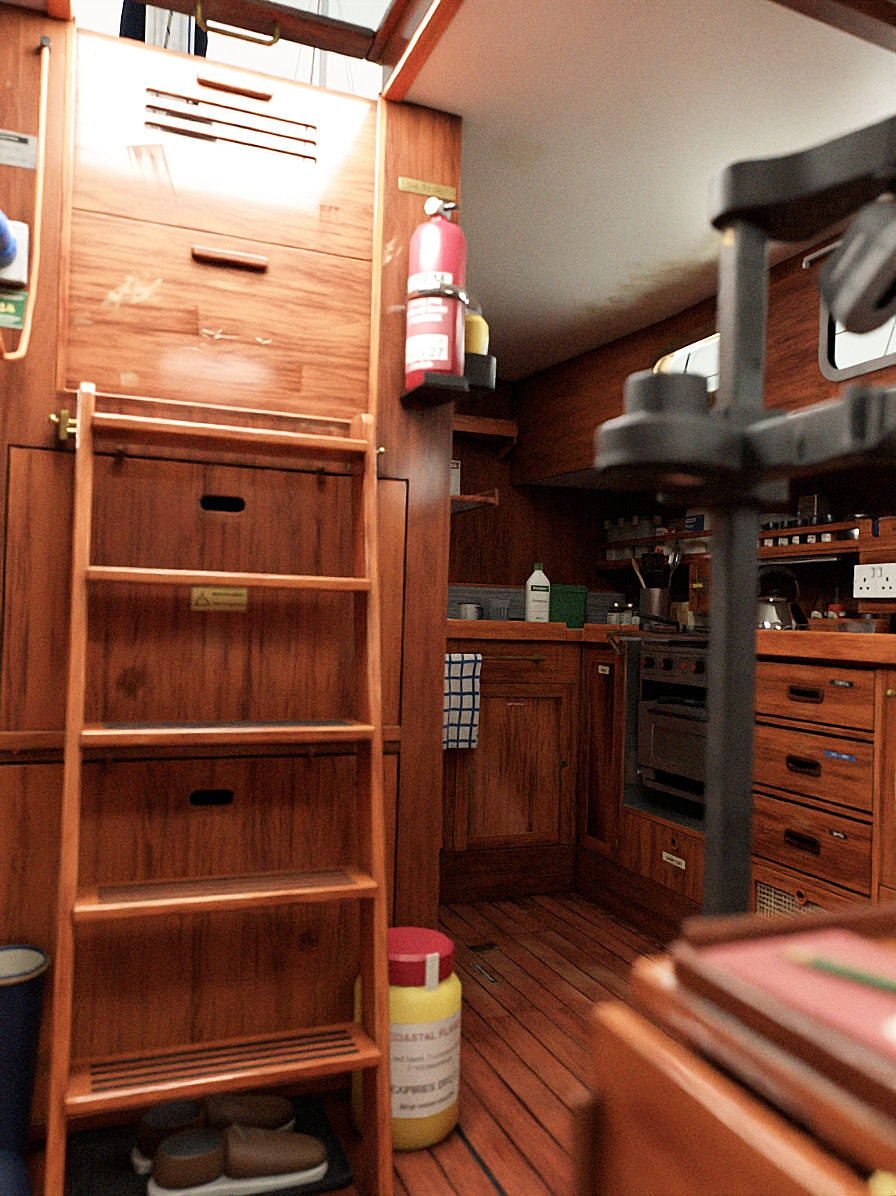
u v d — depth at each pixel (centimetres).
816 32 155.3
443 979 166.5
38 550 160.0
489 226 237.3
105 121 165.3
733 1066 44.2
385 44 180.1
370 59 185.1
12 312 158.6
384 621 182.1
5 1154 143.3
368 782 156.6
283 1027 174.8
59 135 161.5
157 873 166.8
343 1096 178.8
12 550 158.6
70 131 162.1
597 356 316.7
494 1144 165.2
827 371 220.7
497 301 287.8
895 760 195.8
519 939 270.3
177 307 169.5
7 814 158.2
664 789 278.3
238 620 172.0
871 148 88.2
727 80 169.8
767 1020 42.0
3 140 158.3
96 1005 163.1
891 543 241.7
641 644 289.1
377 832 154.4
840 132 181.8
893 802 195.9
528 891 312.1
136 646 165.6
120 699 164.6
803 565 302.5
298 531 176.1
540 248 247.2
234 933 171.6
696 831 257.4
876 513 275.7
